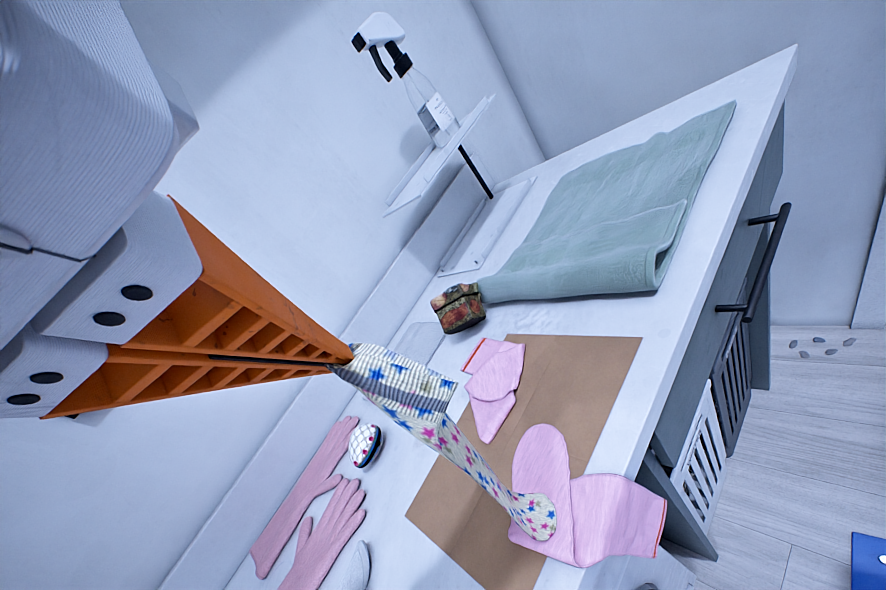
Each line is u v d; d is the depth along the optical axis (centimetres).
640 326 35.0
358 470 54.2
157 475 53.2
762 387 105.4
